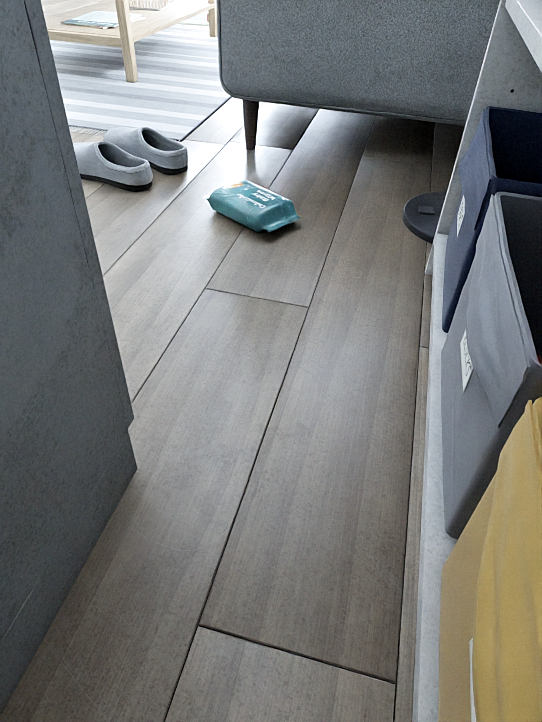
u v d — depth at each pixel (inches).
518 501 10.97
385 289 36.84
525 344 13.82
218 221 43.62
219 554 21.61
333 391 29.00
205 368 30.04
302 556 21.66
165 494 23.66
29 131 13.06
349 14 44.14
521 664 8.88
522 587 9.69
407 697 17.95
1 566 15.53
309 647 19.04
